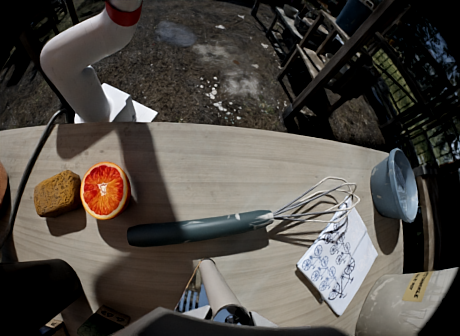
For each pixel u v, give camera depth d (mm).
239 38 1604
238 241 230
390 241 317
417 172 419
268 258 232
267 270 226
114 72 1088
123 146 228
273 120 1304
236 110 1241
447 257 362
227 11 1830
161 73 1188
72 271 144
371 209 323
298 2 3076
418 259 851
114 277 169
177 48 1324
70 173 169
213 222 199
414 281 168
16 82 747
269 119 1297
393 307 164
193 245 214
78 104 226
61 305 93
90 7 1328
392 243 318
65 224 168
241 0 2150
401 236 339
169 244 186
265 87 1410
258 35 1738
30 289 59
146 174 226
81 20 1202
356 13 547
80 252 164
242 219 206
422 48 1105
